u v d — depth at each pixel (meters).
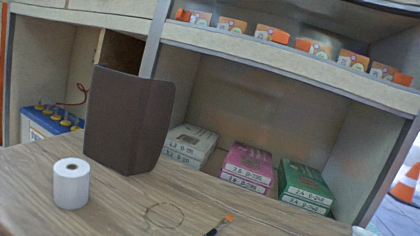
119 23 0.503
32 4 0.621
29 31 0.759
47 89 0.945
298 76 0.394
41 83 0.900
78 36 0.985
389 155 0.363
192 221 0.292
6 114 0.773
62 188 0.223
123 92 0.327
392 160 0.350
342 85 0.364
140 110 0.329
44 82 0.915
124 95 0.327
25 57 0.780
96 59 0.546
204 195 0.370
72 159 0.259
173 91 0.367
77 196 0.236
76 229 0.209
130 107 0.328
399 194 1.823
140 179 0.360
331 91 0.387
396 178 2.687
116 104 0.334
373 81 0.343
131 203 0.290
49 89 0.957
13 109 0.797
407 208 1.665
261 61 0.409
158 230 0.254
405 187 1.801
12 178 0.244
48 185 0.259
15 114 0.812
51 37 0.868
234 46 0.422
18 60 0.756
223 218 0.311
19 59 0.759
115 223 0.241
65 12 0.566
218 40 0.431
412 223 1.395
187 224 0.282
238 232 0.291
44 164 0.299
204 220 0.301
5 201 0.208
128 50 0.656
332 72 0.368
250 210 0.357
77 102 1.038
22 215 0.199
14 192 0.224
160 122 0.370
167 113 0.375
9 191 0.223
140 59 0.739
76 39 0.992
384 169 0.365
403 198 1.791
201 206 0.335
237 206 0.361
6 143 0.805
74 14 0.554
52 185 0.262
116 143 0.346
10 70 0.737
